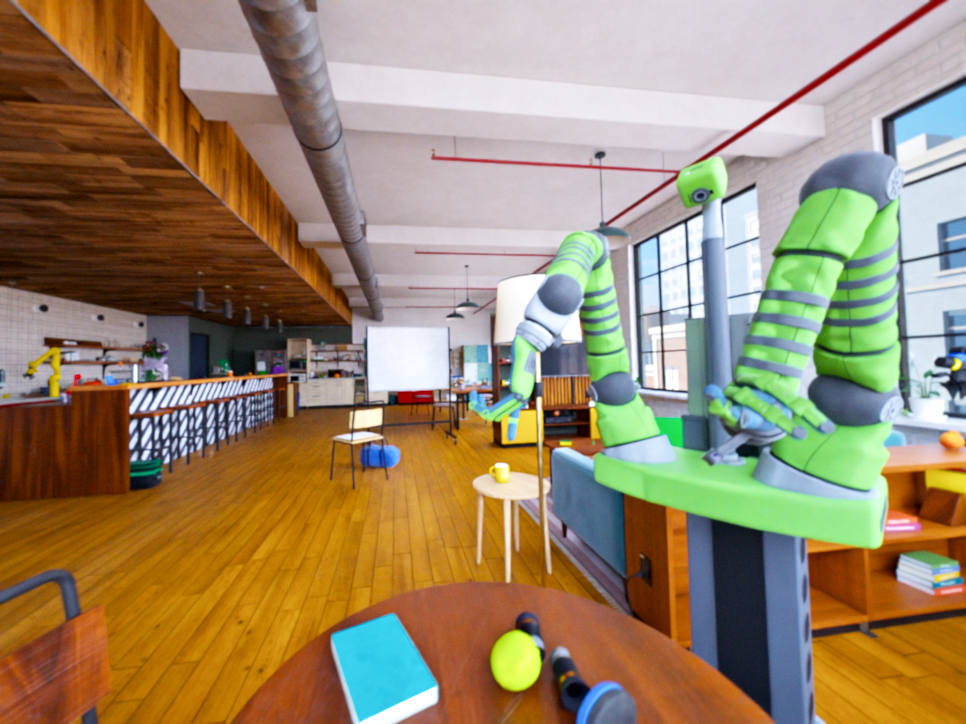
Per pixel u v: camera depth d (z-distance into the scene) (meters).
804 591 0.929
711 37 2.372
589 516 2.128
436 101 2.579
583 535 2.195
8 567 2.356
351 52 2.427
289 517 3.052
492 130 2.851
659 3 2.139
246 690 1.415
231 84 2.393
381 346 5.720
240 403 7.376
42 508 3.378
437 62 2.522
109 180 2.575
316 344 11.743
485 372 11.961
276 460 4.963
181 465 4.808
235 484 3.963
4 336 5.576
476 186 4.288
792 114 2.988
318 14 2.161
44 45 1.511
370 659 0.576
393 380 5.748
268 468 4.572
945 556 2.030
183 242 3.848
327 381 11.187
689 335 1.083
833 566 1.752
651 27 2.292
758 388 0.388
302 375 11.107
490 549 2.454
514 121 2.751
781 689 0.919
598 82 2.733
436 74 2.586
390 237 5.401
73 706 0.669
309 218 5.101
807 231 0.538
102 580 2.186
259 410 8.023
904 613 1.654
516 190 4.409
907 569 1.848
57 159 2.309
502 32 2.304
